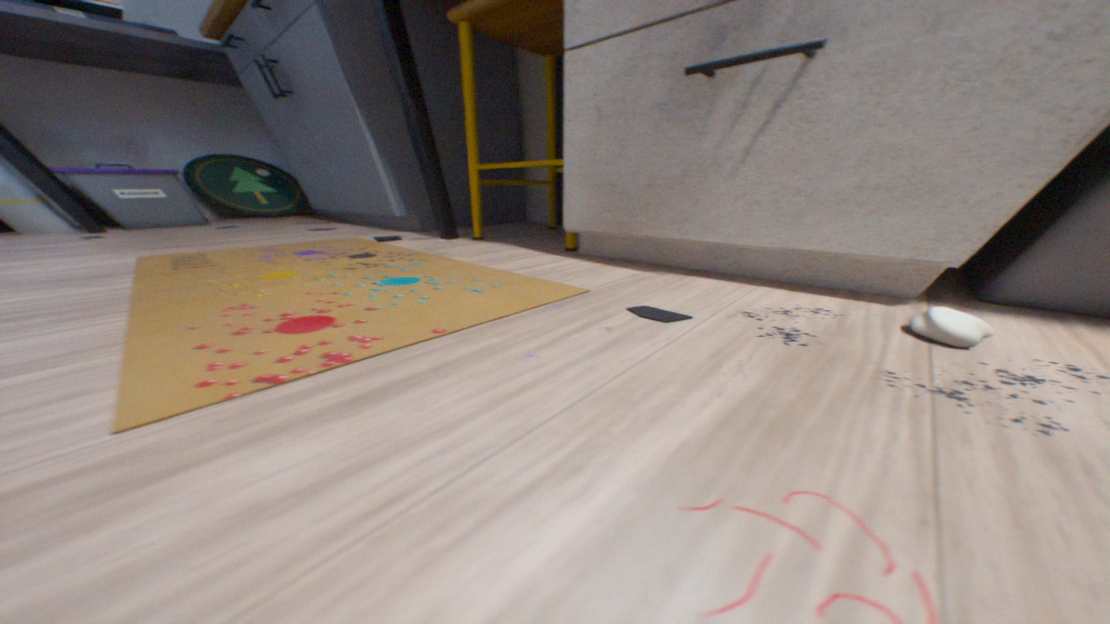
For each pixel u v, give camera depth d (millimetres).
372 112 877
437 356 301
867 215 373
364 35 789
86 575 132
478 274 570
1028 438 199
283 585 128
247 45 999
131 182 1202
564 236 1012
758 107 375
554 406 231
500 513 156
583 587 127
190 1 1337
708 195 462
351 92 828
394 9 621
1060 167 290
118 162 1423
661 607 121
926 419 215
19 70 1178
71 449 196
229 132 1593
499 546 142
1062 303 382
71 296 479
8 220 1134
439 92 959
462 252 777
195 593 126
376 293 472
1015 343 316
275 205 1734
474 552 139
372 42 805
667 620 117
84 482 174
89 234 1145
